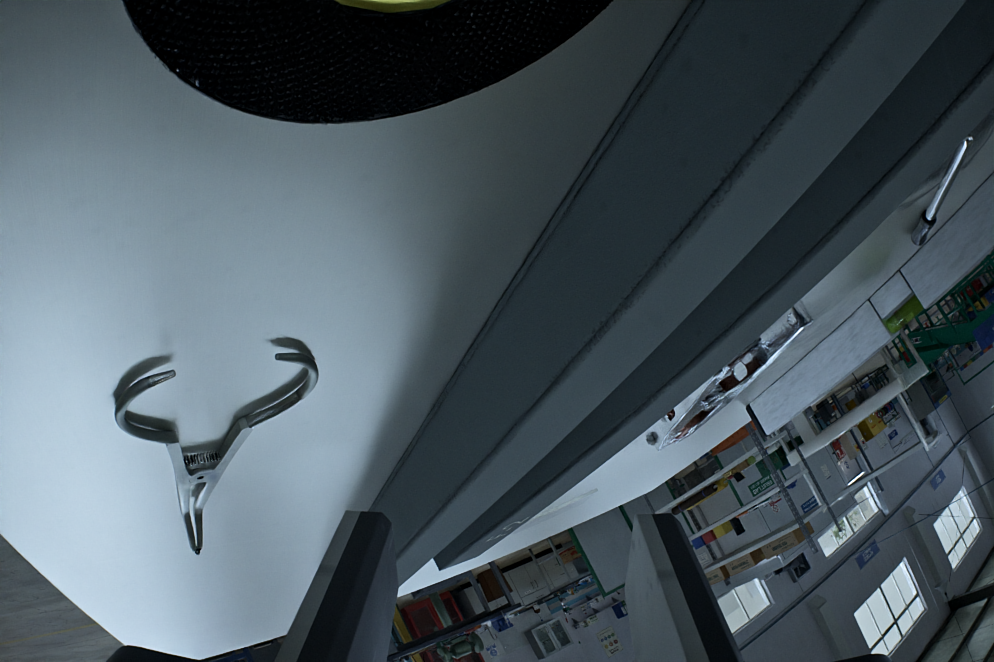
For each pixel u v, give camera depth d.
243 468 0.275
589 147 0.186
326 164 0.145
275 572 0.485
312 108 0.119
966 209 0.498
